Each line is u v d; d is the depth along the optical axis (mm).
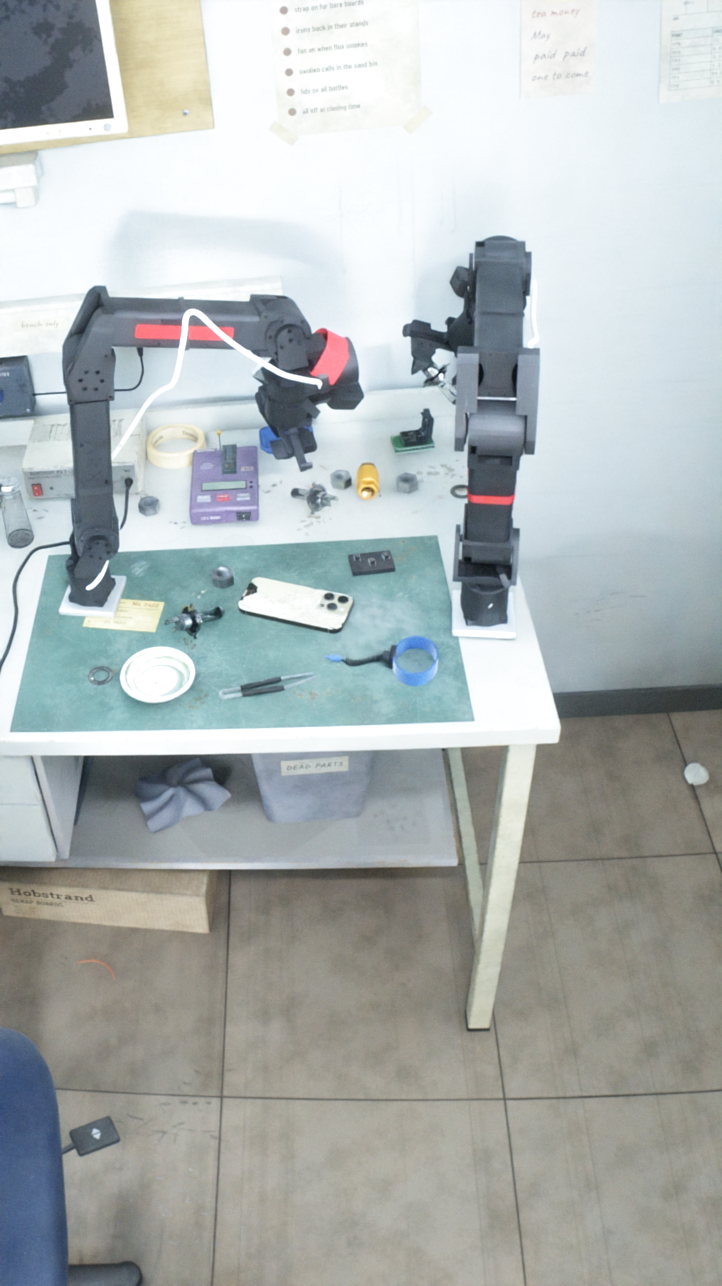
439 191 1649
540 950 1807
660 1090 1559
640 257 1648
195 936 1978
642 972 1727
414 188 1653
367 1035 1755
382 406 1832
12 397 1935
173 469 1845
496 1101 1613
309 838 1874
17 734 1429
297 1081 1715
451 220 1671
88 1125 1416
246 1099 1707
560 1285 1370
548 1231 1435
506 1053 1673
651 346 1728
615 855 1921
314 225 1714
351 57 1557
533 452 1148
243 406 1876
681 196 1583
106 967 1960
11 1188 1249
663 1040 1623
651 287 1672
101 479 1474
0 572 1709
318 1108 1670
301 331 1363
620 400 1792
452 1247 1449
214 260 1775
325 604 1496
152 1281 1500
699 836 1908
